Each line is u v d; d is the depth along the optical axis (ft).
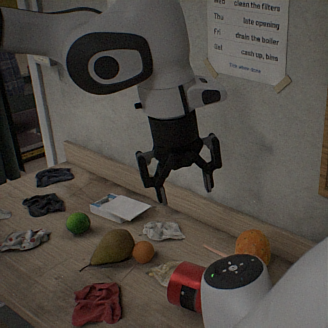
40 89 5.034
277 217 3.735
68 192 4.587
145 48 2.131
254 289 1.715
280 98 3.326
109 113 4.545
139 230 4.049
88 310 3.182
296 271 0.866
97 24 2.070
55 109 5.079
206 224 4.167
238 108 3.582
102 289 3.329
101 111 4.609
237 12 3.278
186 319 3.140
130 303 3.256
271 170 3.604
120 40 2.066
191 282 3.063
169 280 3.107
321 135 3.234
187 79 2.330
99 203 4.345
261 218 3.842
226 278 1.742
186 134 2.462
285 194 3.605
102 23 2.072
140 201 4.481
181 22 2.211
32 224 4.075
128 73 2.123
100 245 3.539
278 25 3.124
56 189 4.631
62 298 3.277
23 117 13.049
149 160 2.558
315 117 3.212
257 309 1.059
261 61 3.302
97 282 3.438
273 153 3.535
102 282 3.439
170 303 3.269
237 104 3.574
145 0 2.085
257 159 3.648
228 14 3.328
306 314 0.752
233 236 4.017
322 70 3.059
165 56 2.206
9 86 11.217
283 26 3.105
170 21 2.158
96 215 4.237
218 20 3.397
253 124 3.550
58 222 4.116
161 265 3.608
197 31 3.556
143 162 2.522
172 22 2.166
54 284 3.403
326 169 3.249
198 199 4.125
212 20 3.428
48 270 3.539
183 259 3.712
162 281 3.453
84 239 3.905
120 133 4.553
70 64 2.051
